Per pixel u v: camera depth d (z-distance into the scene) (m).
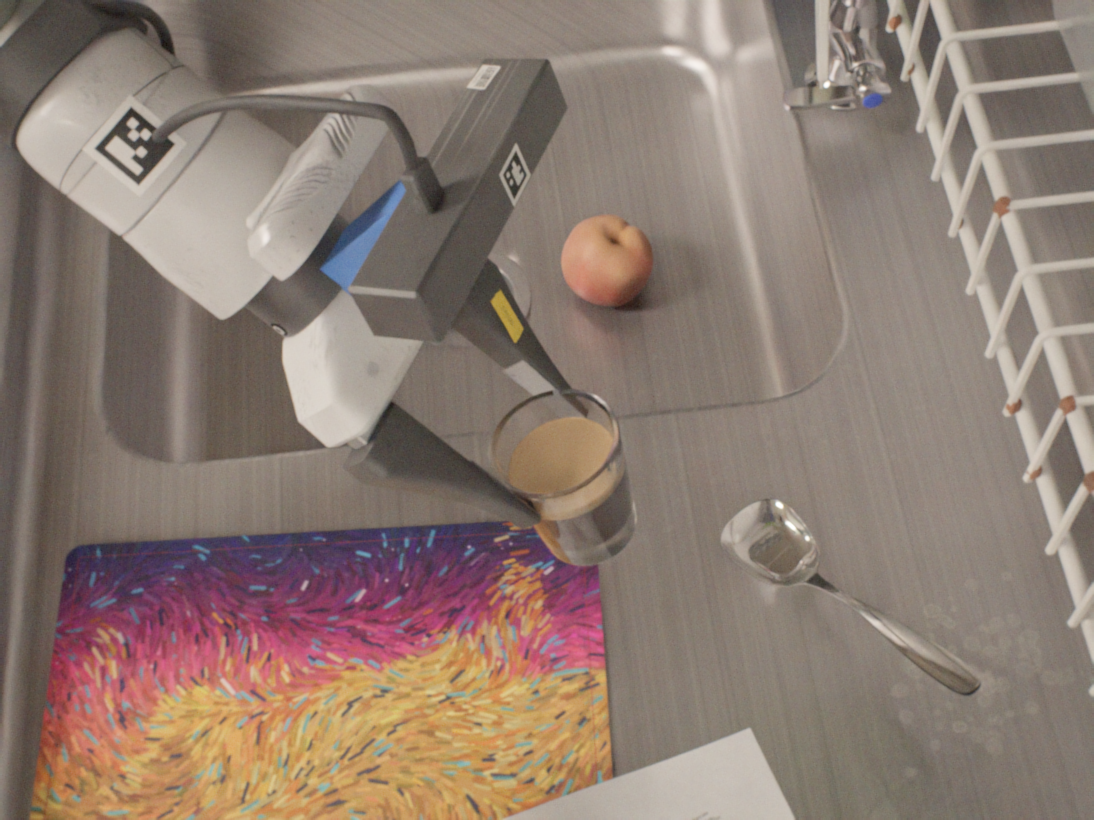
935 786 0.987
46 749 1.024
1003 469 1.103
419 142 1.569
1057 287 1.174
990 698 1.016
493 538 1.089
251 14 1.517
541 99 0.609
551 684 1.031
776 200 1.393
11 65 0.609
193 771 1.011
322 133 0.617
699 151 1.546
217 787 1.005
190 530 1.106
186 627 1.064
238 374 1.432
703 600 1.060
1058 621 1.042
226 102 0.577
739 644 1.043
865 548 1.076
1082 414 0.485
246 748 1.018
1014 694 1.017
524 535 1.089
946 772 0.992
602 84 1.597
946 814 0.978
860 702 1.018
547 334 1.444
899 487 1.099
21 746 1.028
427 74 1.597
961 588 1.057
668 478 1.111
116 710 1.035
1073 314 1.156
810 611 1.053
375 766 1.007
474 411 1.402
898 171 1.247
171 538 1.103
